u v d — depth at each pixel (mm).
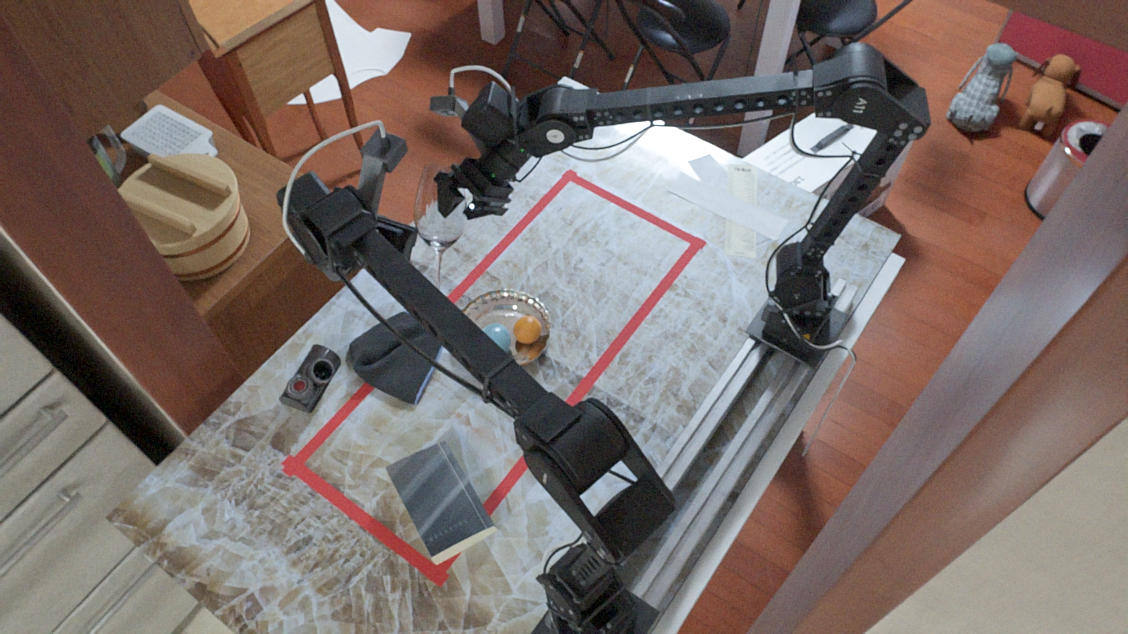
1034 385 198
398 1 3458
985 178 2863
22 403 1319
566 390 1487
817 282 1335
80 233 1127
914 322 2541
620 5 2503
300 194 992
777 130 3005
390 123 3056
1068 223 259
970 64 3189
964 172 2879
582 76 3180
